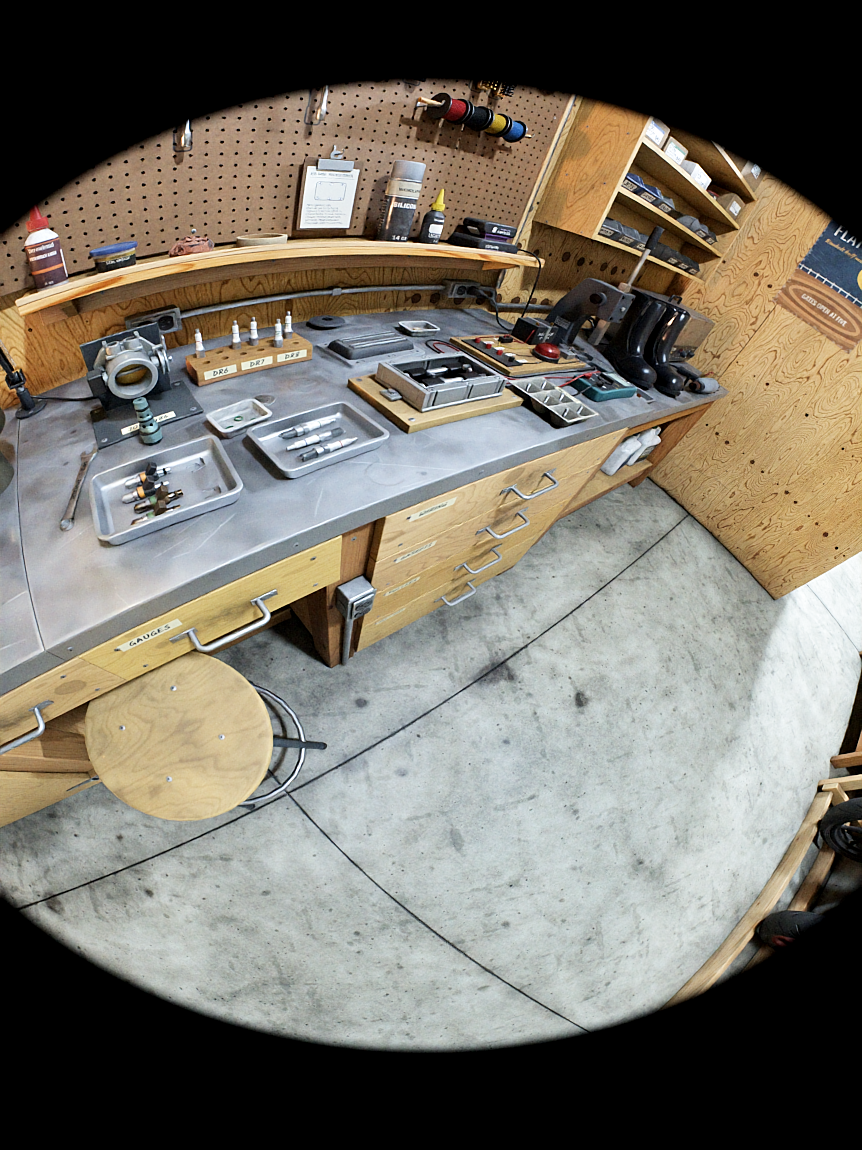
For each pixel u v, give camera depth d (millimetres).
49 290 295
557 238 854
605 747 1213
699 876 923
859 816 771
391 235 570
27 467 406
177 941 583
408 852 922
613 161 477
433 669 1282
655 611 1598
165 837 791
